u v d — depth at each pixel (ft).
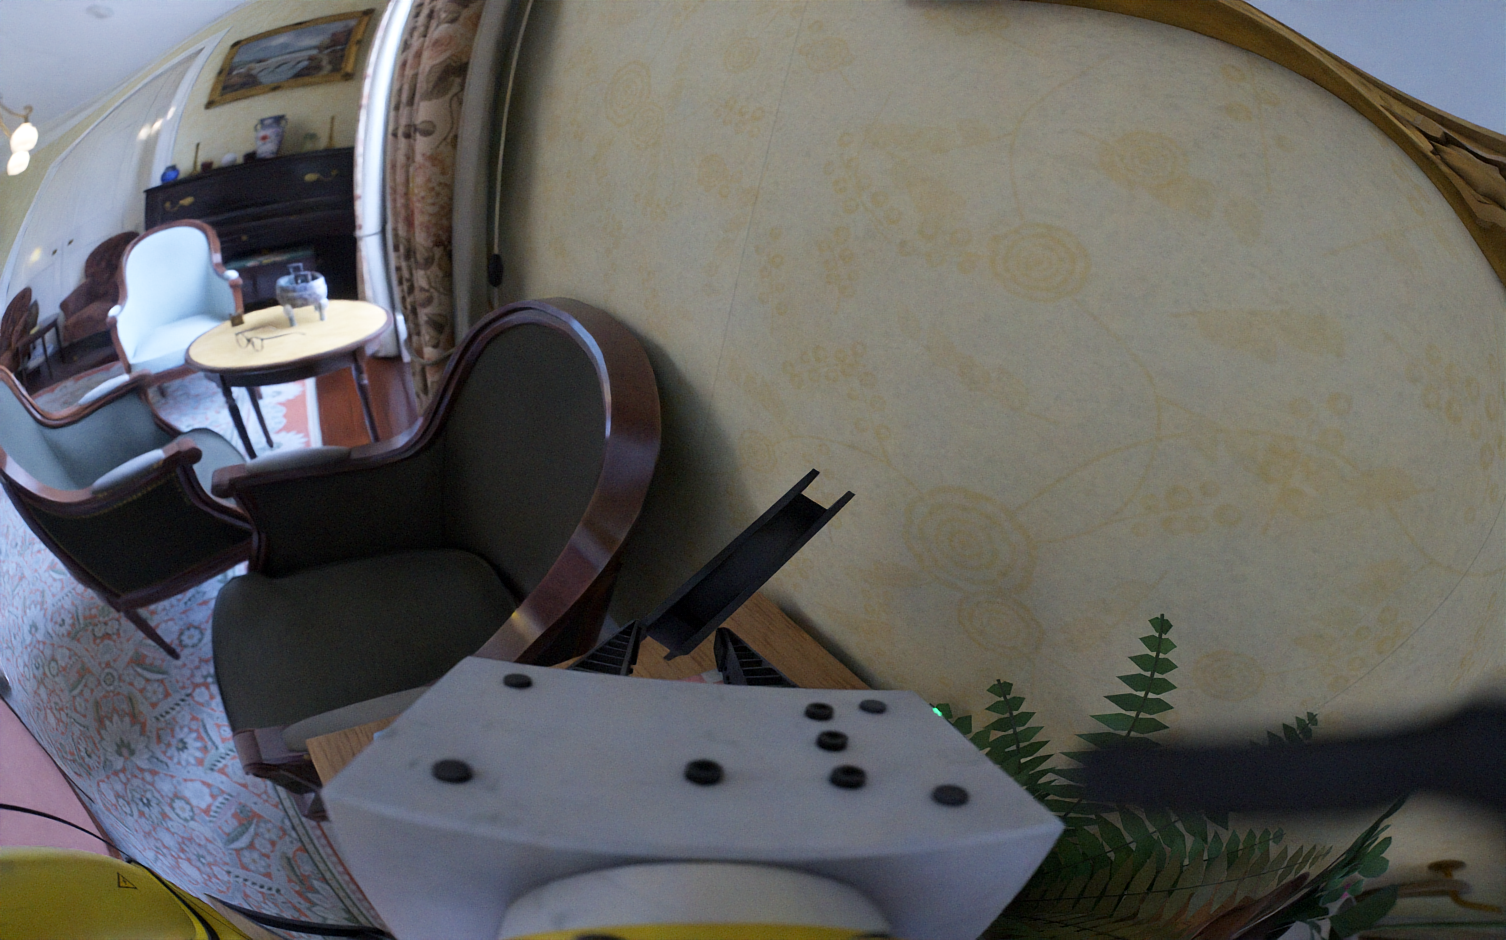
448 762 0.227
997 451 1.024
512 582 2.978
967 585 1.179
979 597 1.161
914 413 1.153
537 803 0.213
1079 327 0.816
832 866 0.196
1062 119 0.665
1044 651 1.056
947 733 0.343
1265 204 0.493
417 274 2.557
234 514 2.810
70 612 2.555
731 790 0.252
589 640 1.932
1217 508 0.717
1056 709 1.058
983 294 0.931
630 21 1.344
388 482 2.715
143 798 1.469
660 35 1.273
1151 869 0.442
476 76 1.842
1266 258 0.534
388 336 7.418
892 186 0.977
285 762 1.183
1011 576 1.080
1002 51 0.658
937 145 0.862
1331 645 0.562
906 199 0.967
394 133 2.299
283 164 6.963
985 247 0.889
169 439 3.350
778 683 0.595
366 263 6.586
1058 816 0.601
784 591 1.762
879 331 1.148
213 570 2.807
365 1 5.206
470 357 2.451
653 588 2.646
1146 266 0.688
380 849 0.173
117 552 2.075
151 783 1.696
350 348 4.024
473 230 2.468
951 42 0.714
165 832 1.278
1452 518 0.357
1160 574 0.821
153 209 5.597
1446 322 0.299
